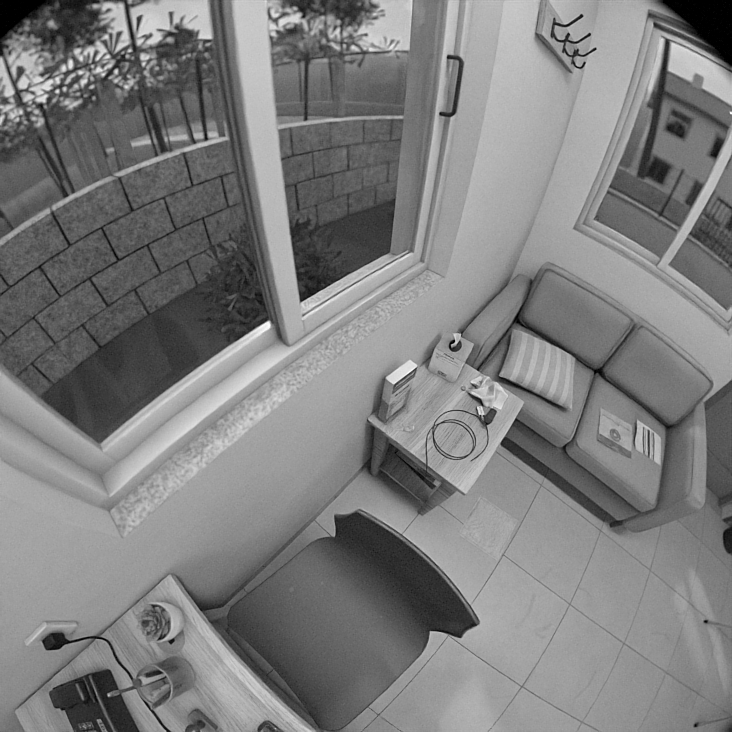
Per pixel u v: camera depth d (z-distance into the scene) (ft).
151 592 1.629
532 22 0.889
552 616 3.279
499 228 2.880
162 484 1.407
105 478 1.301
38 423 0.880
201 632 1.518
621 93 1.795
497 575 3.719
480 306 4.367
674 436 3.308
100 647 1.321
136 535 1.298
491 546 3.970
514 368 3.782
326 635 2.238
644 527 3.159
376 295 2.182
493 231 2.783
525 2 0.718
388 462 4.266
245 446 1.681
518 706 2.556
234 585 3.213
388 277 2.233
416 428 3.075
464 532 4.112
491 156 1.751
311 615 2.335
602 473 3.321
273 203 1.118
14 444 0.716
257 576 3.726
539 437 4.004
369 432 3.610
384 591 2.428
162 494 1.375
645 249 3.200
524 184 2.669
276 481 2.328
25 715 0.743
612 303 3.445
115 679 1.207
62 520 0.859
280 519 2.999
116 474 1.320
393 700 2.779
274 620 2.267
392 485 4.558
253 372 1.722
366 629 2.272
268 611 2.300
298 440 2.194
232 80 0.666
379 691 1.882
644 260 3.224
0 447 0.665
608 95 1.941
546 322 4.262
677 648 2.451
